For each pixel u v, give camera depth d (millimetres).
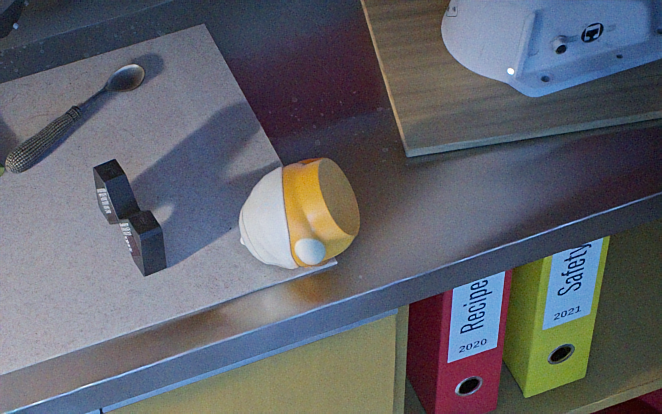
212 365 1693
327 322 1712
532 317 2034
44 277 1715
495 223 1746
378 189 1774
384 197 1768
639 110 1812
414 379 2133
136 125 1825
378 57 1867
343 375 1826
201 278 1710
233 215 1754
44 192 1776
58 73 1869
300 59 1878
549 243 1754
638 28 1840
